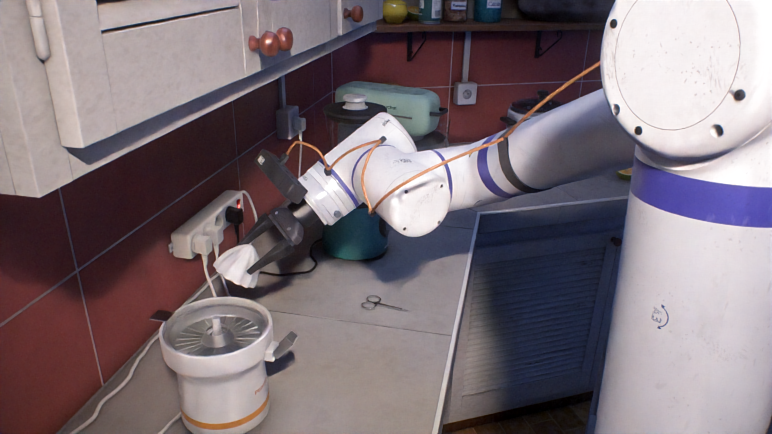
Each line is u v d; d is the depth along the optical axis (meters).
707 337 0.417
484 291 2.036
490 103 2.434
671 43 0.369
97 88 0.486
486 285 2.026
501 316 2.112
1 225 0.805
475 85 2.338
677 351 0.431
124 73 0.518
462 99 2.345
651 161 0.413
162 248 1.205
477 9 2.145
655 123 0.390
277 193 1.789
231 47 0.707
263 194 1.685
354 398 1.056
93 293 1.009
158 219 1.180
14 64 0.428
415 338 1.224
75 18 0.452
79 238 0.961
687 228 0.402
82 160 0.511
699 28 0.351
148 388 1.065
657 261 0.426
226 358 0.870
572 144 0.706
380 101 1.776
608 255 2.139
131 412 1.009
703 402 0.434
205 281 1.400
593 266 2.151
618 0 0.400
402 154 0.914
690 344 0.424
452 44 2.283
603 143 0.666
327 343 1.201
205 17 0.641
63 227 0.922
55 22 0.438
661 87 0.381
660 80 0.381
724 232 0.389
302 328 1.246
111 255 1.046
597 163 0.697
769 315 0.406
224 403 0.920
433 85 2.326
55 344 0.932
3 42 0.417
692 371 0.429
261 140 1.633
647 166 0.423
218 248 1.313
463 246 1.611
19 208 0.832
